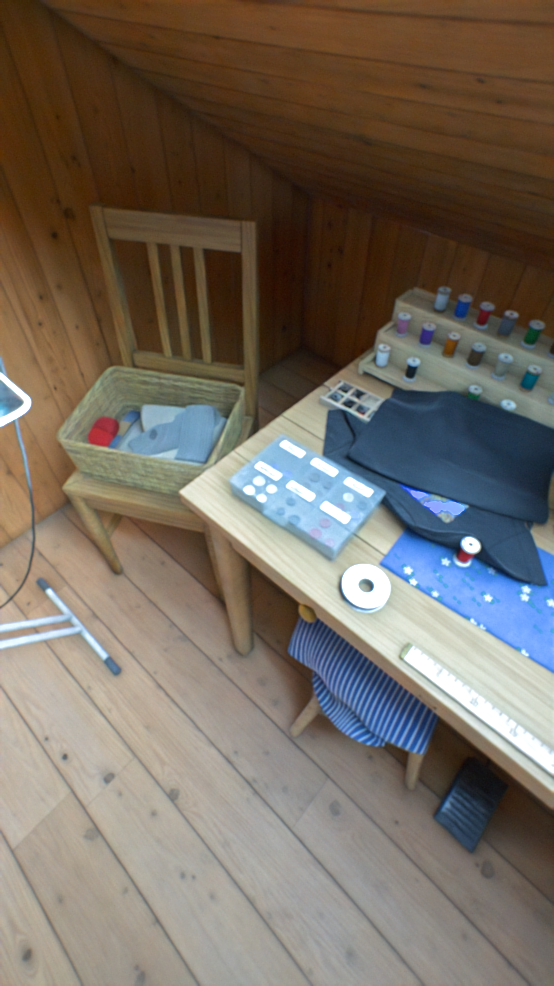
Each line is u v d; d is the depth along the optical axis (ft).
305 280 6.829
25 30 3.148
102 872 3.435
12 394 2.608
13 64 3.185
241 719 4.093
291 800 3.704
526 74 1.704
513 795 3.716
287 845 3.522
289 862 3.459
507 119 2.059
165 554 5.187
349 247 6.009
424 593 2.207
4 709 4.156
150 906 3.315
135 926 3.254
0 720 4.099
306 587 2.235
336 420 2.962
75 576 5.013
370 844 3.523
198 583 4.956
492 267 4.950
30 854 3.508
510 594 2.194
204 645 4.525
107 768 3.857
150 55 3.210
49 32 3.241
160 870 3.437
